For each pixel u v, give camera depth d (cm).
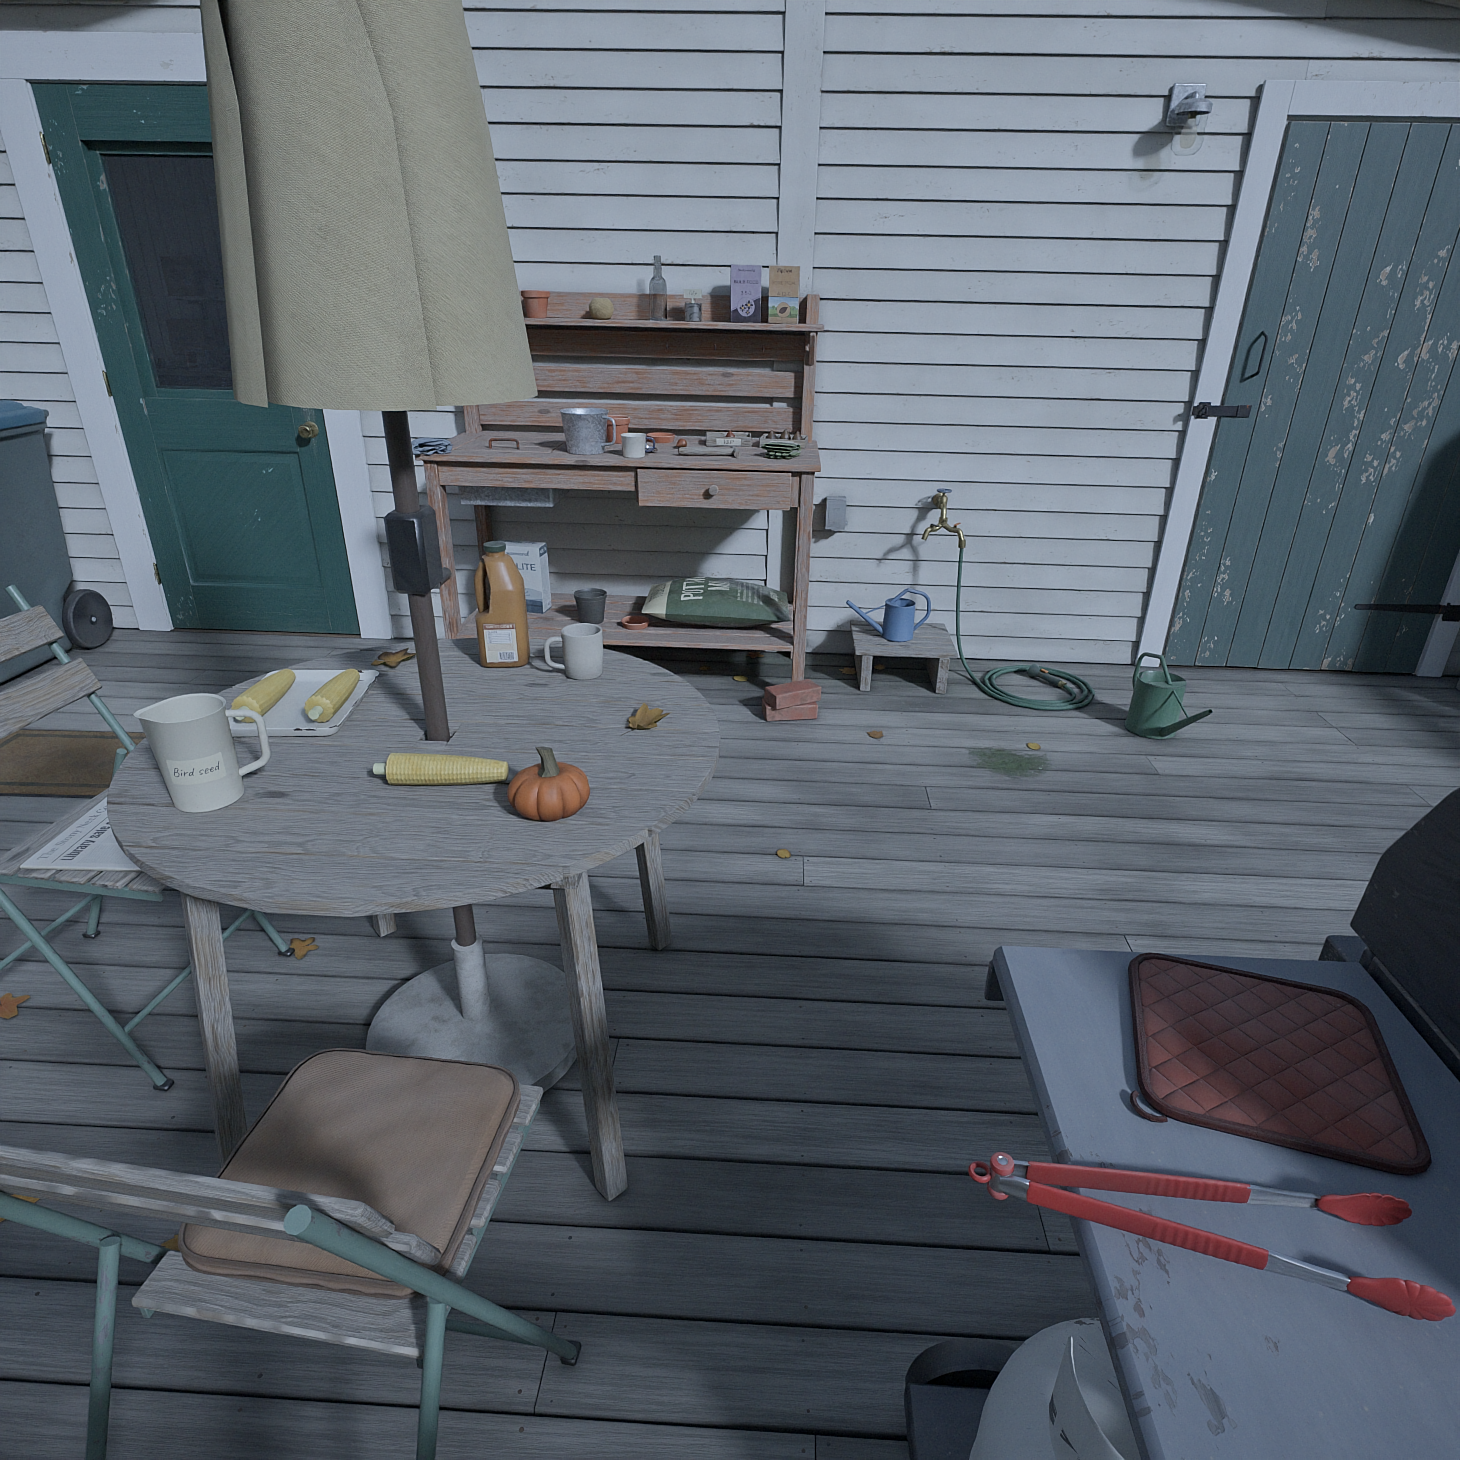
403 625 409.4
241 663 381.7
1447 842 76.0
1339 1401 51.8
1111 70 309.6
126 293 358.3
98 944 220.8
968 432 362.2
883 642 368.8
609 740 162.7
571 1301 145.7
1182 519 369.7
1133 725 336.4
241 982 209.9
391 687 181.9
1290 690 377.2
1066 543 379.2
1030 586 387.0
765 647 343.9
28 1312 142.7
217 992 150.1
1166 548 375.0
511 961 208.0
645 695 180.7
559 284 346.1
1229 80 309.0
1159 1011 78.3
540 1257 152.2
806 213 331.2
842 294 342.5
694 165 327.8
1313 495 363.1
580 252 341.1
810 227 333.0
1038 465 366.2
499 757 156.1
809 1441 128.7
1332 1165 65.9
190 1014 200.9
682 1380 135.6
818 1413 131.9
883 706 354.9
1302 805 292.1
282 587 404.2
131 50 319.2
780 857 259.3
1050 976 83.4
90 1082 183.2
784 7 306.1
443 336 122.2
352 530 389.6
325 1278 98.1
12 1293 145.2
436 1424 92.9
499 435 359.5
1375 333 337.3
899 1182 166.2
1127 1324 55.4
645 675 189.9
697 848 263.3
